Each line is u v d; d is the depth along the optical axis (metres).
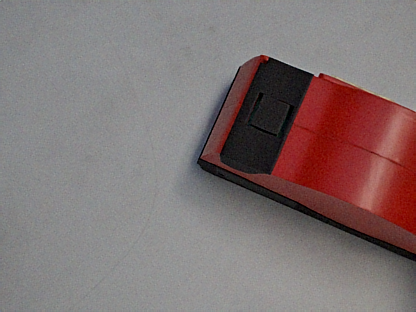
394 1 0.588
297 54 0.584
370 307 0.564
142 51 0.585
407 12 0.587
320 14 0.587
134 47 0.585
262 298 0.565
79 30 0.587
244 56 0.584
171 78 0.583
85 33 0.586
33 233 0.570
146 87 0.582
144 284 0.566
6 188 0.574
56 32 0.587
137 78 0.583
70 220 0.571
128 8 0.588
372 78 0.582
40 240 0.570
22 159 0.576
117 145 0.577
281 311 0.564
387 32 0.586
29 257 0.568
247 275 0.566
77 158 0.576
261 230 0.570
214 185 0.574
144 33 0.586
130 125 0.579
